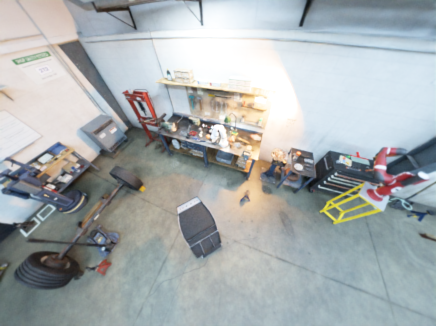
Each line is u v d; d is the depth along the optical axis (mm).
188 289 1885
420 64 1216
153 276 1996
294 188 2889
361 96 1631
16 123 2188
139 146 3969
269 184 2989
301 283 1859
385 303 1638
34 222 2568
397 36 1170
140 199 2871
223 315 1688
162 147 3894
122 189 3043
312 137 2389
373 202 1642
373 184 1953
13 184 1778
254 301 1766
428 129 1573
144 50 2309
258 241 2271
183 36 1895
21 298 1805
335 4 1241
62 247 2266
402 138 1779
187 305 1767
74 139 3134
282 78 1866
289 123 2363
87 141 3432
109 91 3545
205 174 3240
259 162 3401
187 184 3082
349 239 2180
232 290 1859
